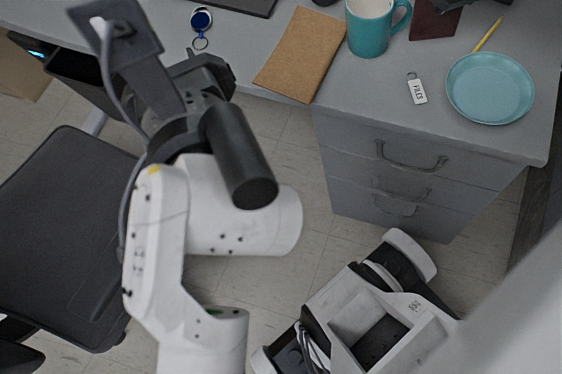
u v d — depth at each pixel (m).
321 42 0.681
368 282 0.657
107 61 0.248
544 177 1.203
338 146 0.836
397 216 1.024
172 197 0.256
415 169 0.733
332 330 0.591
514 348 0.061
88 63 1.369
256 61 0.697
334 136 0.798
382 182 0.948
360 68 0.685
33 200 0.916
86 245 0.874
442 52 0.691
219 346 0.273
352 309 0.602
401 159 0.802
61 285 0.848
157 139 0.314
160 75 0.290
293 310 1.266
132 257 0.271
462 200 0.904
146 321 0.254
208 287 1.299
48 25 0.738
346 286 0.653
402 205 1.058
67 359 1.235
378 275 0.677
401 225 1.233
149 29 0.268
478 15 0.718
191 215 0.263
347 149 0.836
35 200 0.916
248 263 1.322
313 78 0.658
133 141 1.497
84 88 1.266
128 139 1.501
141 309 0.251
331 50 0.677
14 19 0.740
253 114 1.522
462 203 0.920
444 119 0.645
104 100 1.319
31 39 1.369
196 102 0.338
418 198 0.898
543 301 0.067
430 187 0.890
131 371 1.216
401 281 1.084
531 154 0.619
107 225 0.891
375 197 1.044
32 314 0.837
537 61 0.680
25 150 1.498
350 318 0.601
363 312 0.607
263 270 1.313
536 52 0.686
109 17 0.258
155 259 0.247
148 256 0.248
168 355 0.270
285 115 1.516
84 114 1.547
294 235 0.323
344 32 0.692
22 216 0.904
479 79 0.665
